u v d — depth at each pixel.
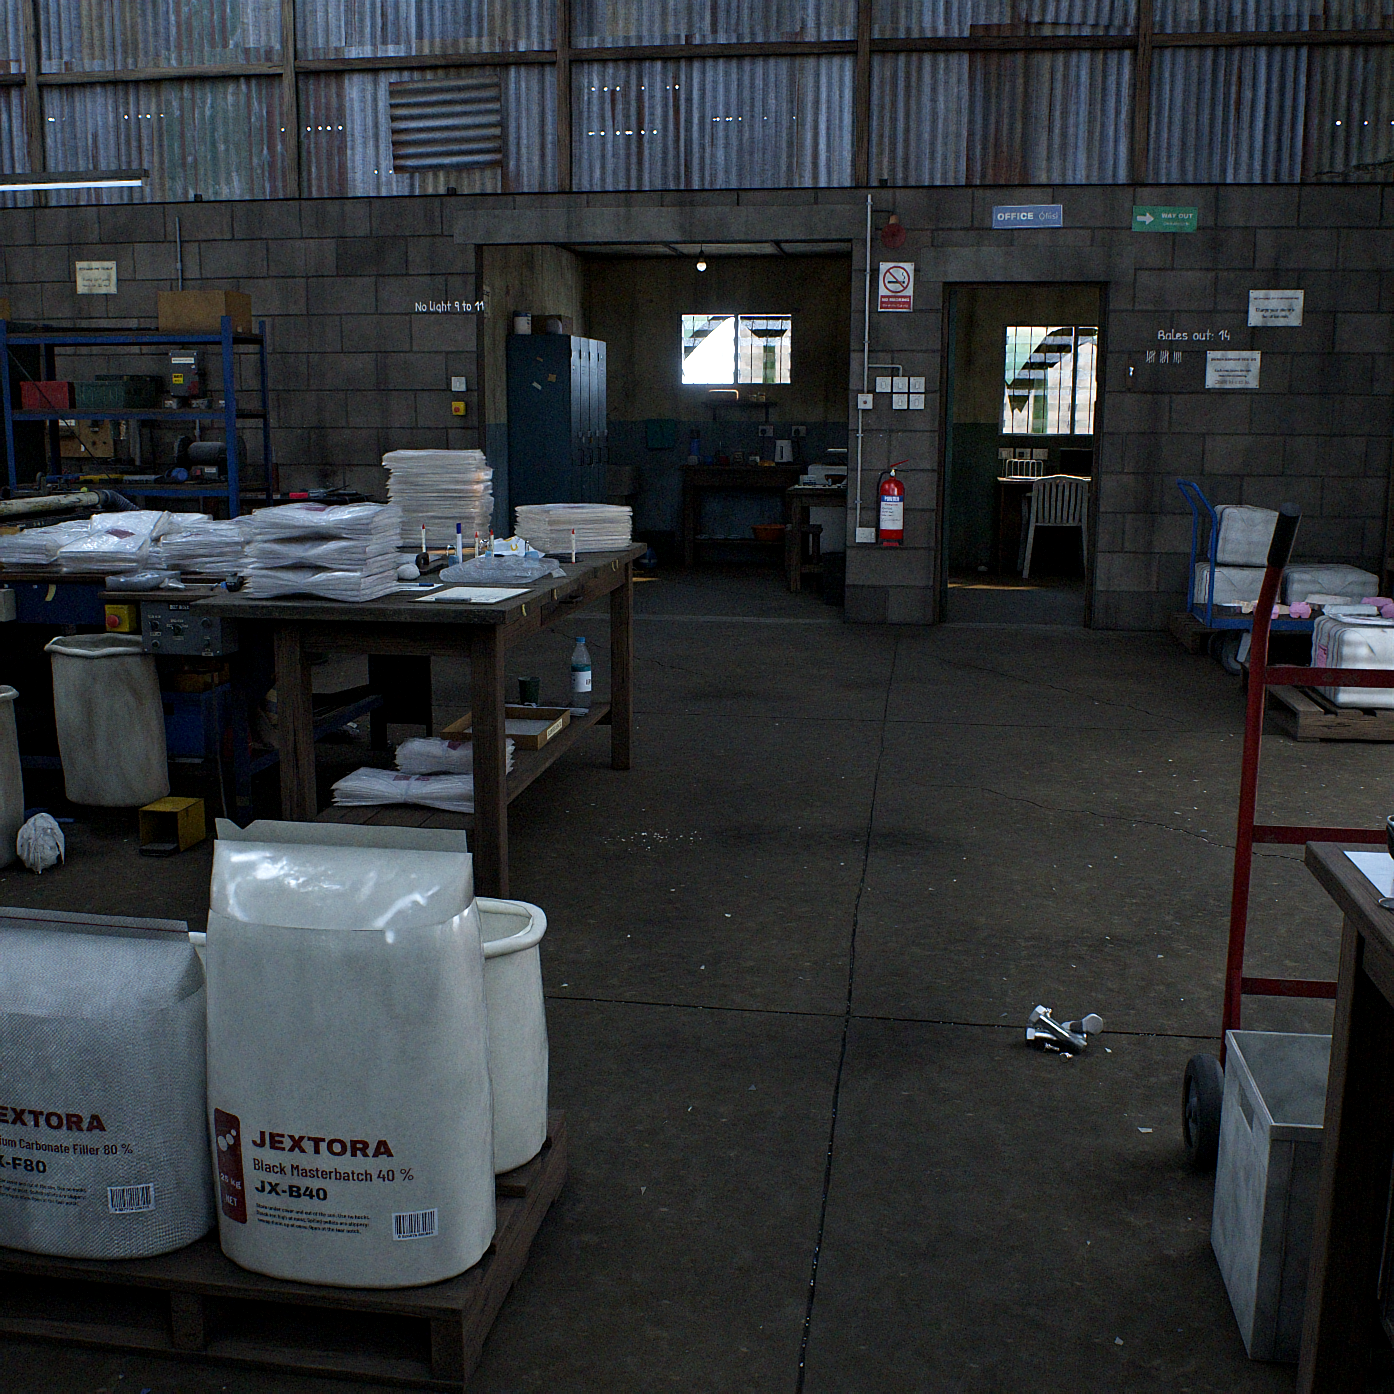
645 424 13.016
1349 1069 1.801
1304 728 6.070
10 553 4.745
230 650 4.422
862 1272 2.322
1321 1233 1.869
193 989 2.129
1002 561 12.763
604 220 9.170
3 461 7.767
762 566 12.781
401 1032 1.972
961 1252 2.377
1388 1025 1.784
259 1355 2.073
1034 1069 3.046
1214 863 4.439
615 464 13.117
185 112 9.519
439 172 9.347
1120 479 8.986
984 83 8.773
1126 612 9.121
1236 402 8.805
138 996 2.059
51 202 9.762
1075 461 12.282
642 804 5.088
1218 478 8.899
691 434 12.806
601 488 11.483
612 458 13.112
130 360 9.797
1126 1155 2.689
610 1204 2.521
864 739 6.102
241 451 9.564
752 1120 2.825
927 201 8.869
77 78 9.533
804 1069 3.046
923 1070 3.042
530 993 2.355
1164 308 8.773
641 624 9.323
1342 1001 1.822
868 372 9.099
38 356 8.043
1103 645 8.570
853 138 8.944
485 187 9.329
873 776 5.488
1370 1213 1.829
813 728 6.309
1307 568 8.392
